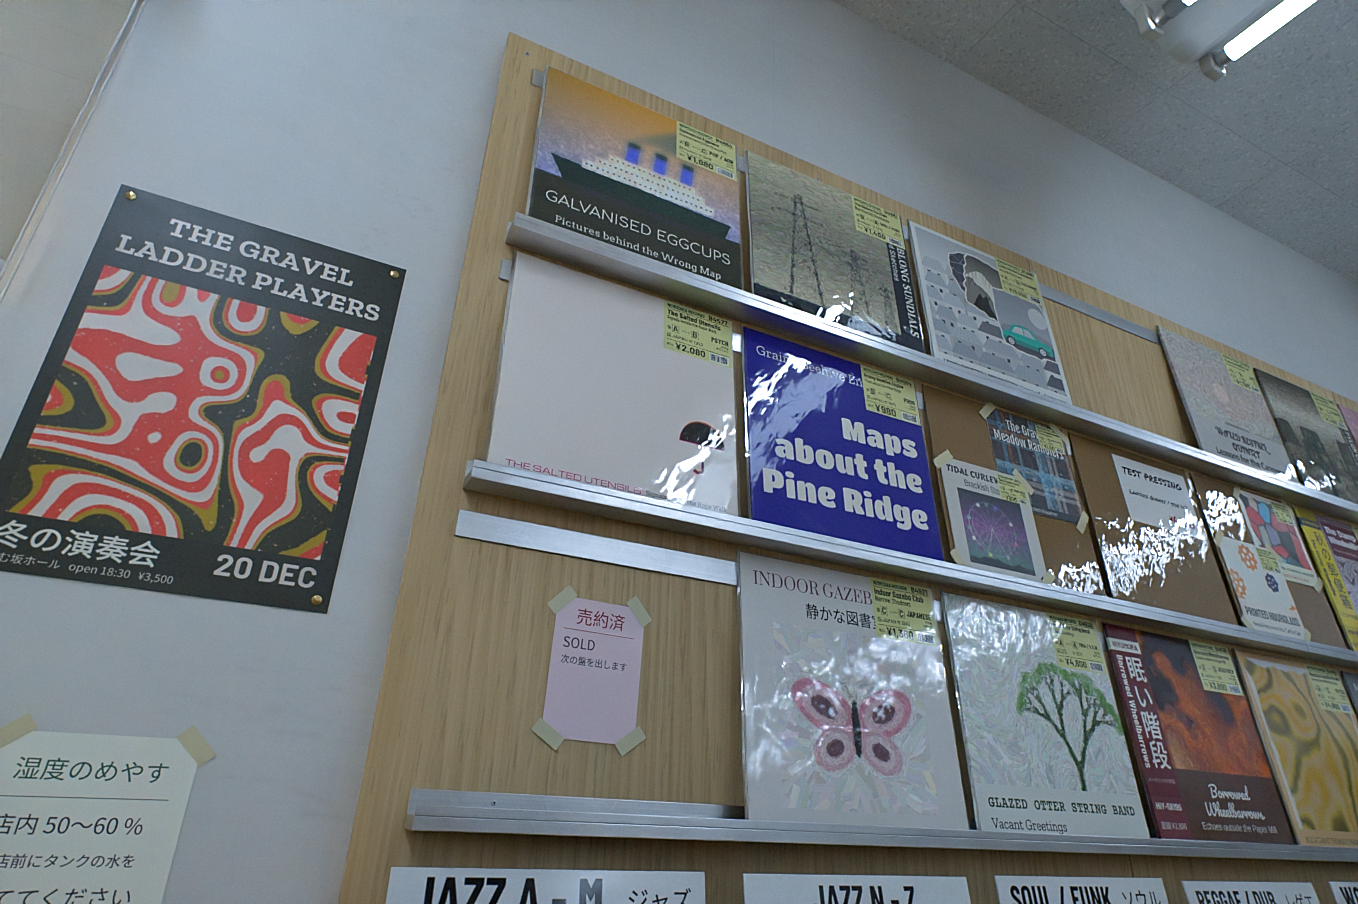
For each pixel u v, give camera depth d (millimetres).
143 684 696
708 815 852
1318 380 1987
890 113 1548
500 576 846
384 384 892
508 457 864
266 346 847
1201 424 1548
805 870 883
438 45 1101
